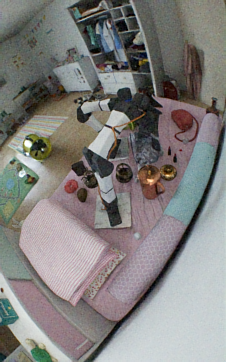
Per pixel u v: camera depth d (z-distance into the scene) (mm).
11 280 505
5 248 686
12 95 3357
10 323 323
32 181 2151
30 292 525
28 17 1299
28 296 487
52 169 2149
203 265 209
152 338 154
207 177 704
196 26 744
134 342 202
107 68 2071
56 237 697
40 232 722
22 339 299
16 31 1795
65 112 2939
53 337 333
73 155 2131
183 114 990
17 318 343
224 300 79
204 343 53
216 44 798
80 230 642
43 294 575
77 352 305
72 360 239
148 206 868
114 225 858
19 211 2002
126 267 642
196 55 1165
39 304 485
